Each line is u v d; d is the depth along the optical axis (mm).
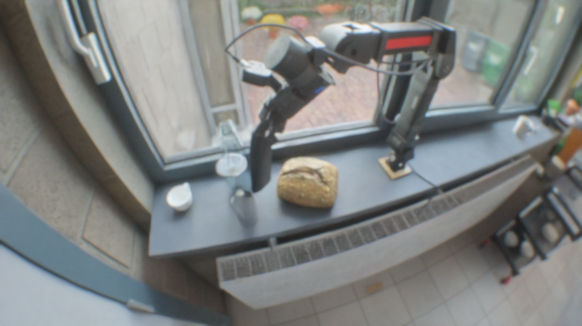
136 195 501
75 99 292
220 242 520
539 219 1141
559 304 966
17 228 157
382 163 700
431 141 802
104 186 438
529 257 1212
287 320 1227
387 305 1277
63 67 250
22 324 109
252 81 362
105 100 402
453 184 1082
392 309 1254
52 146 277
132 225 540
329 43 316
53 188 268
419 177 674
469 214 1036
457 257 1474
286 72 313
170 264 720
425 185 651
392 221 798
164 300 546
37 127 239
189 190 573
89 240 341
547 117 952
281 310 1273
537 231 1075
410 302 1275
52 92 244
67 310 204
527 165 1029
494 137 849
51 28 200
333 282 1067
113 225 446
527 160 1065
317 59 313
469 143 806
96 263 321
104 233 401
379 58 342
